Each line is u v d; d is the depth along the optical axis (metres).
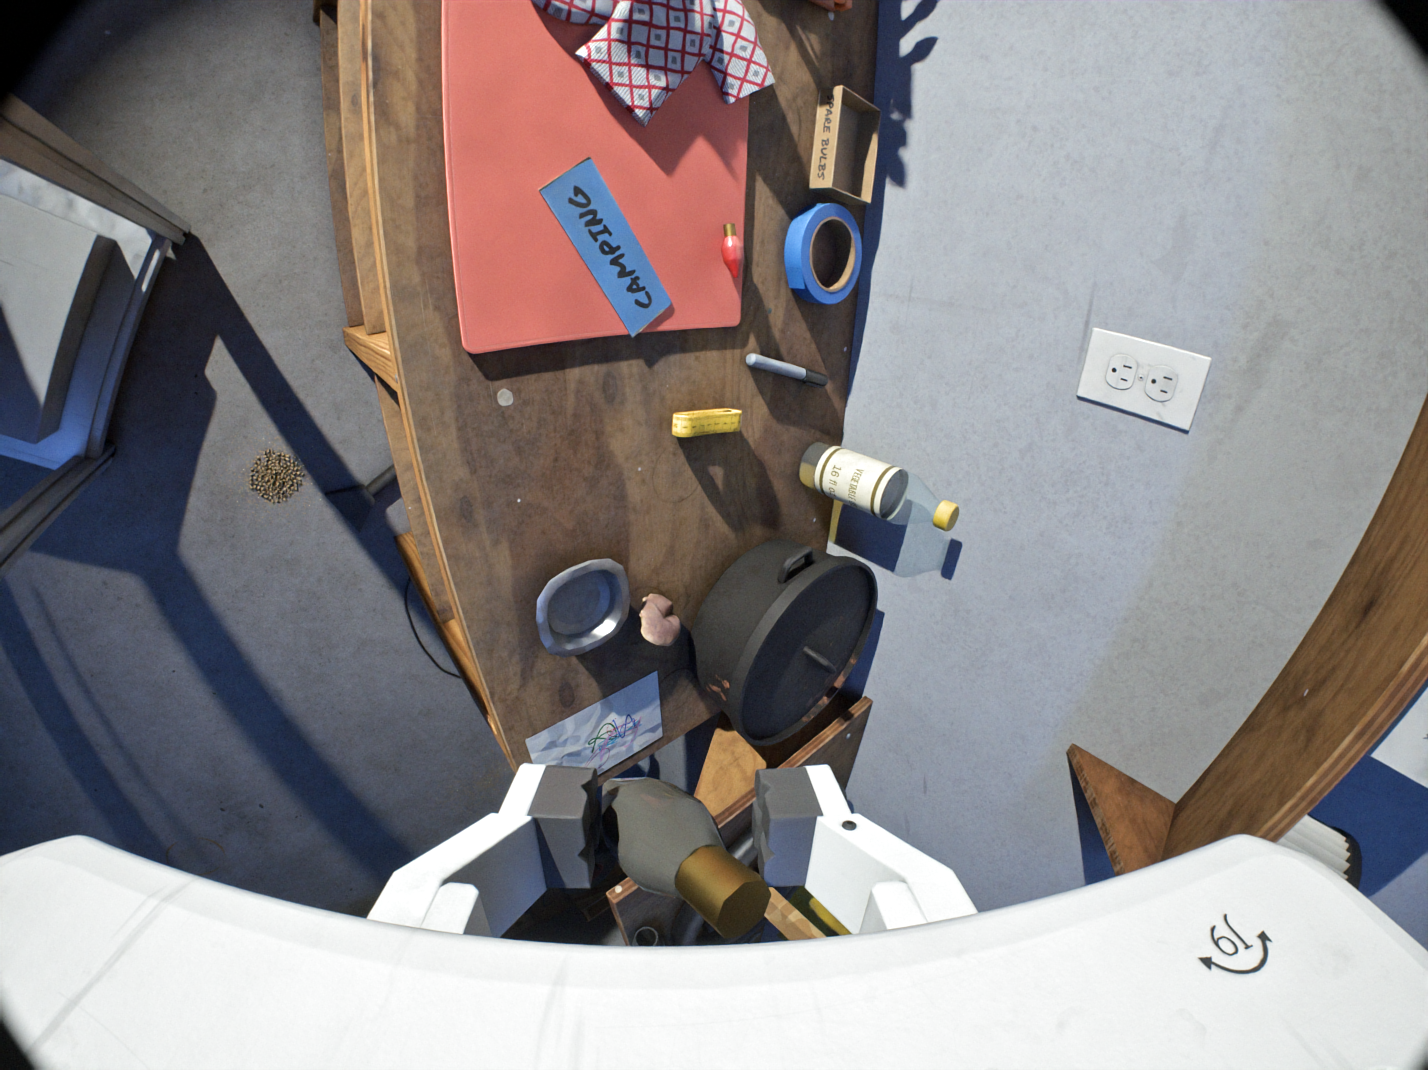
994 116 0.383
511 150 0.275
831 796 0.086
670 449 0.492
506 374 0.352
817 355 0.580
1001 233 0.433
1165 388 0.370
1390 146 0.160
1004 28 0.331
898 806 0.840
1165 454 0.393
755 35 0.315
